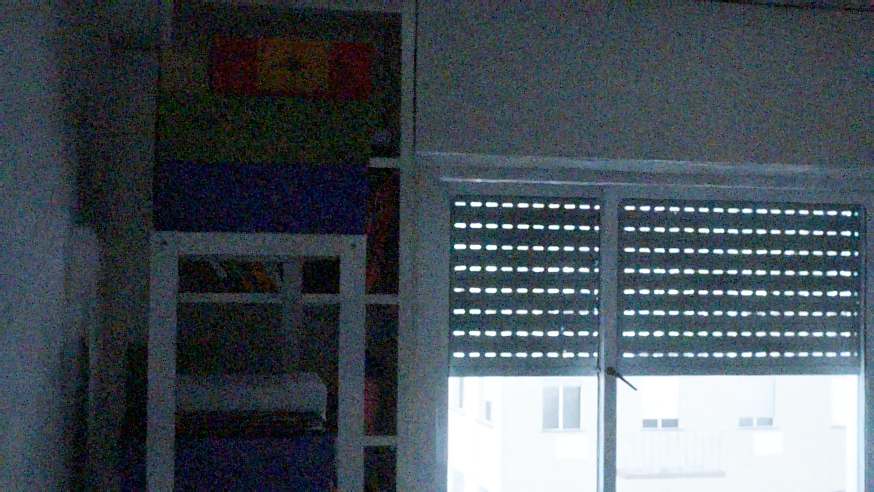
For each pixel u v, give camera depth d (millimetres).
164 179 1785
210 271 3036
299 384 1873
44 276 1286
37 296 1216
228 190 1804
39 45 1194
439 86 2925
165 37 2796
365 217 1845
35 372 1209
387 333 3026
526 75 2970
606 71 3012
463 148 2934
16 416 1053
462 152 2933
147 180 2781
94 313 2282
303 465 1858
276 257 2682
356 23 3035
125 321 2765
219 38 1817
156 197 1782
